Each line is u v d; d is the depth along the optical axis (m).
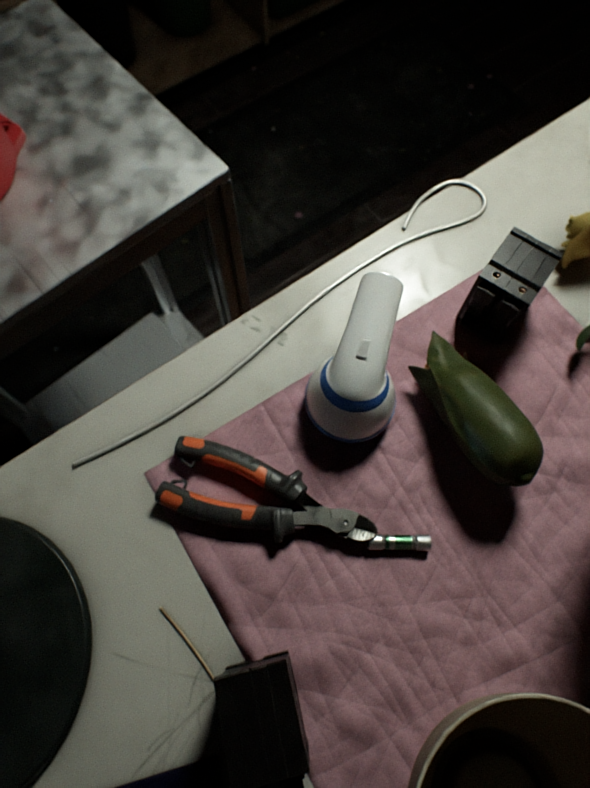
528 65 1.908
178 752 0.414
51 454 0.497
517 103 1.837
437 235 0.584
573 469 0.492
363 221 1.666
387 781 0.407
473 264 0.571
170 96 1.795
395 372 0.526
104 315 1.543
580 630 0.445
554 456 0.497
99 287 0.595
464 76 1.882
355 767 0.411
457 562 0.463
